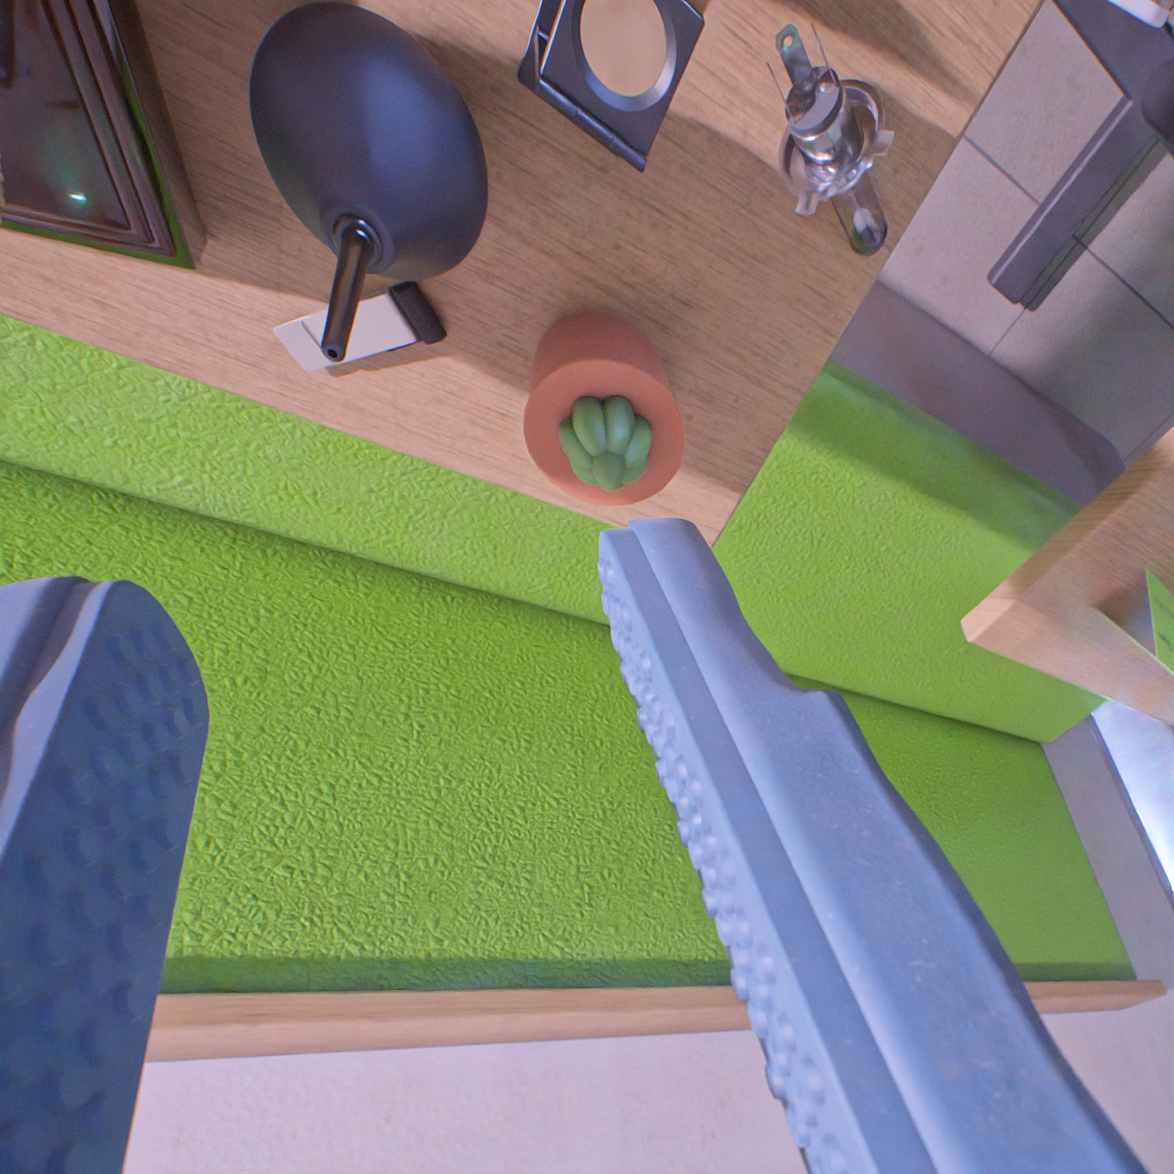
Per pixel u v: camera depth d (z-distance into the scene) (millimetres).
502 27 248
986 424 962
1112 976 1116
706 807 57
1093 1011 1133
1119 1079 1098
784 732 57
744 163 293
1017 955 1014
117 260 284
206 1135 516
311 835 594
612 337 309
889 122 289
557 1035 656
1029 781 1272
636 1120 682
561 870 700
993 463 800
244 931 536
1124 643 632
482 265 307
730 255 320
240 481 649
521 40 252
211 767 579
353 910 583
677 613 68
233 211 277
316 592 705
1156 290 1106
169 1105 513
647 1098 698
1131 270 1073
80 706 55
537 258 308
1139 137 901
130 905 56
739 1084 757
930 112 289
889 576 898
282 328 310
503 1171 603
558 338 311
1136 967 1276
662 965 708
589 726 805
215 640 630
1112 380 1226
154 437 604
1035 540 889
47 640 58
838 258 329
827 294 341
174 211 257
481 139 272
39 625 59
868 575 890
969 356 1088
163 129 247
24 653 56
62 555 596
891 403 718
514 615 825
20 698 54
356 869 600
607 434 305
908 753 1114
